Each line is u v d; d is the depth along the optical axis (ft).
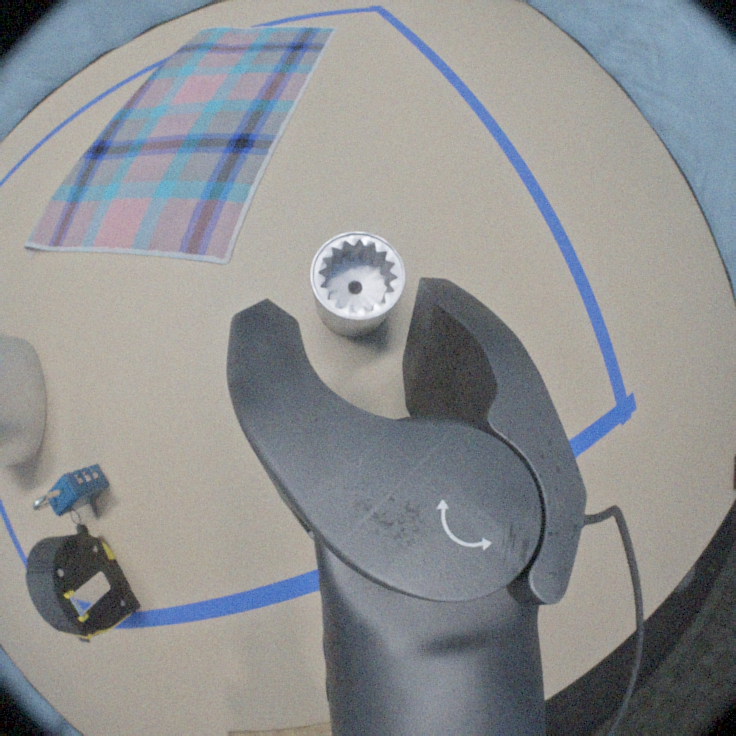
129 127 0.596
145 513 0.580
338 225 0.680
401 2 0.784
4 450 0.383
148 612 0.552
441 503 0.211
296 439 0.234
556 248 0.761
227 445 0.622
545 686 0.697
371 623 0.187
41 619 0.443
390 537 0.195
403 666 0.164
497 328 0.342
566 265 0.762
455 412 0.398
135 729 0.435
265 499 0.626
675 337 0.831
